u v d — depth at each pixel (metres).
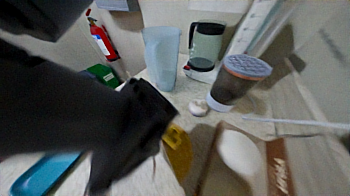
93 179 0.061
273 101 0.301
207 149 0.213
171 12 0.494
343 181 0.119
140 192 0.164
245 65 0.184
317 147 0.156
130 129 0.061
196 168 0.189
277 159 0.156
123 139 0.060
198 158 0.201
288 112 0.234
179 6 0.457
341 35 0.229
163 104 0.076
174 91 0.342
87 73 1.345
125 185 0.170
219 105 0.258
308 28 0.312
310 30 0.313
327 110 0.191
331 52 0.233
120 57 1.107
